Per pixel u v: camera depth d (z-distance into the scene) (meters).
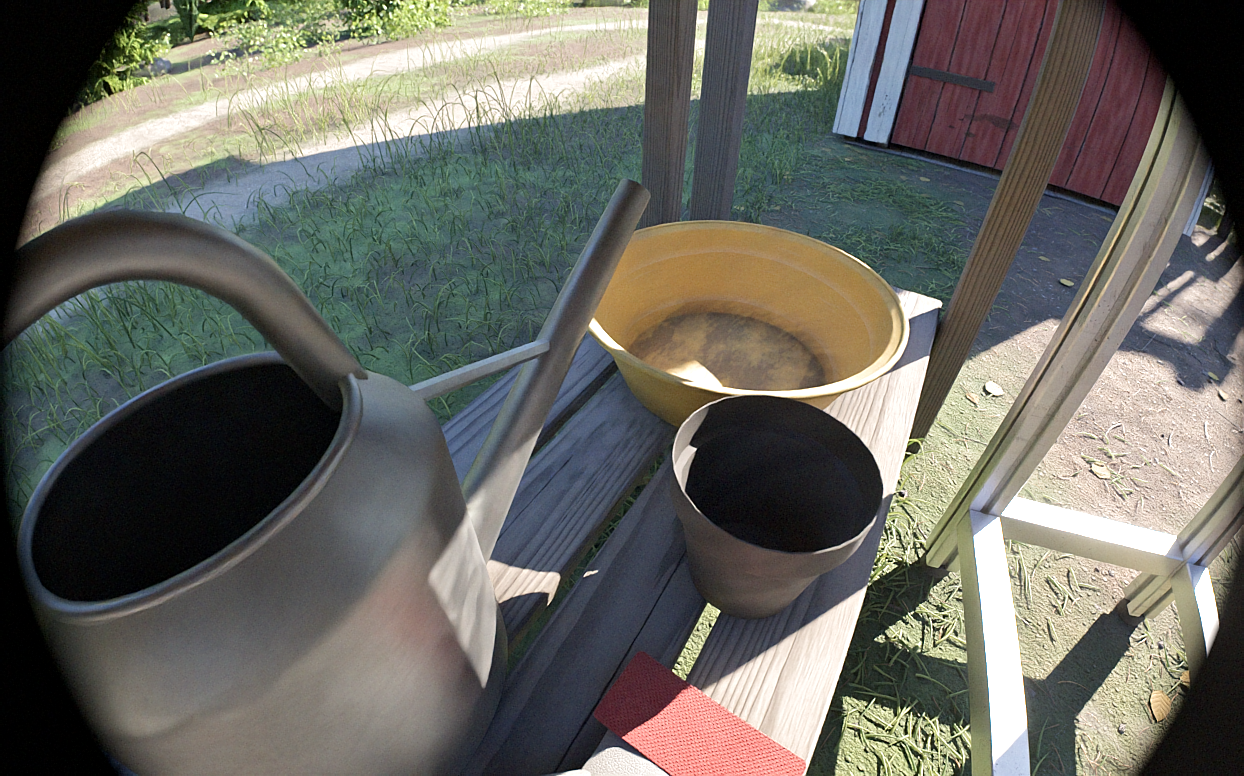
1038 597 0.654
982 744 0.417
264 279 0.180
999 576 0.523
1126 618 0.615
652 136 0.767
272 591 0.166
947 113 1.857
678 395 0.474
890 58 1.833
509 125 2.032
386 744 0.230
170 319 1.079
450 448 0.511
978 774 0.406
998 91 1.729
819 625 0.390
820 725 0.339
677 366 0.608
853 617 0.394
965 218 1.576
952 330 0.701
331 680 0.185
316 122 2.152
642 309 0.653
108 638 0.141
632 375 0.506
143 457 0.243
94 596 0.222
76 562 0.212
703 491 0.420
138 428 0.230
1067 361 0.449
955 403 0.935
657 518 0.458
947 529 0.630
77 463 0.200
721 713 0.320
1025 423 0.501
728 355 0.626
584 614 0.393
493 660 0.322
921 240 1.432
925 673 0.587
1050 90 0.499
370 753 0.224
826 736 0.536
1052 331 1.126
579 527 0.449
